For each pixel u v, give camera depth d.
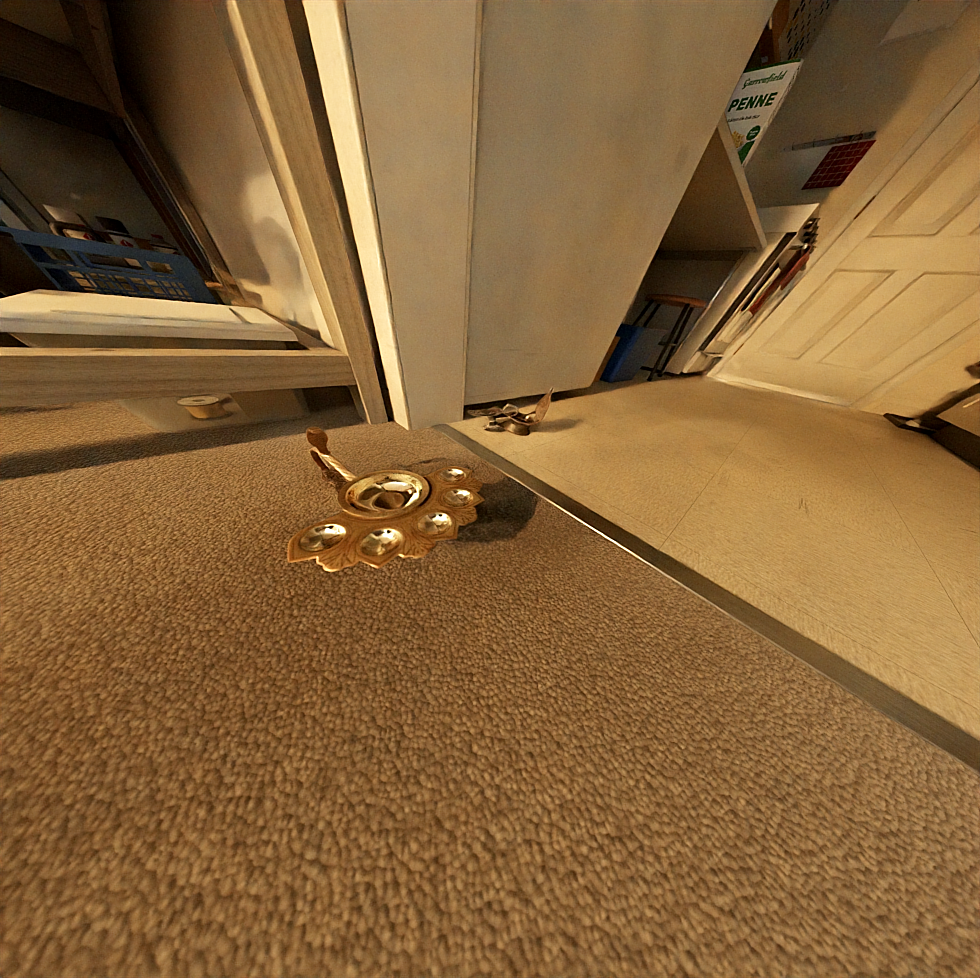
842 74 1.112
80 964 0.095
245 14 0.188
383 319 0.350
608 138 0.362
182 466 0.328
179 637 0.180
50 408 0.398
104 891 0.106
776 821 0.146
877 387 1.439
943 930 0.125
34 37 0.605
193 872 0.112
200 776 0.133
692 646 0.223
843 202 1.249
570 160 0.352
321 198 0.268
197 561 0.227
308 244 0.292
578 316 0.589
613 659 0.206
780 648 0.230
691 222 0.950
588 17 0.268
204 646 0.178
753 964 0.112
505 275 0.409
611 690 0.188
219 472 0.328
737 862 0.133
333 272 0.313
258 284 0.838
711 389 1.422
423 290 0.342
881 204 1.189
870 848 0.143
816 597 0.287
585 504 0.375
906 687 0.218
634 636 0.224
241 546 0.245
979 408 0.948
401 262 0.306
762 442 0.738
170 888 0.109
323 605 0.211
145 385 0.282
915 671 0.231
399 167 0.252
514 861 0.125
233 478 0.322
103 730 0.141
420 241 0.303
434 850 0.124
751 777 0.160
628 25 0.292
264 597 0.210
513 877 0.121
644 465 0.509
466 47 0.228
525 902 0.116
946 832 0.152
